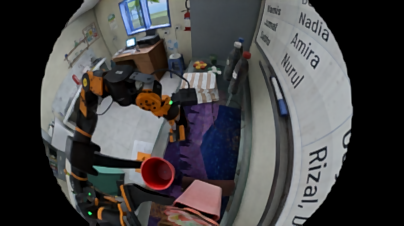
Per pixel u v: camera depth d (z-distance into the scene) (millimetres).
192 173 313
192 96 228
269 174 183
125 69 169
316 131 71
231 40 518
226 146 361
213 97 457
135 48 1444
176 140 252
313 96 86
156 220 191
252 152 333
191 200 98
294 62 136
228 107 447
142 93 170
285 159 127
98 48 1347
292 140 133
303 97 117
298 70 126
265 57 293
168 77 1994
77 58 772
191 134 388
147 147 850
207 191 122
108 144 1257
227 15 369
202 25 470
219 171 314
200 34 534
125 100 199
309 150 77
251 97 467
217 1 296
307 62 89
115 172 871
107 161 304
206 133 390
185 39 1508
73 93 890
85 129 199
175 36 1472
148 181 228
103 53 1613
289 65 159
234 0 260
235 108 444
